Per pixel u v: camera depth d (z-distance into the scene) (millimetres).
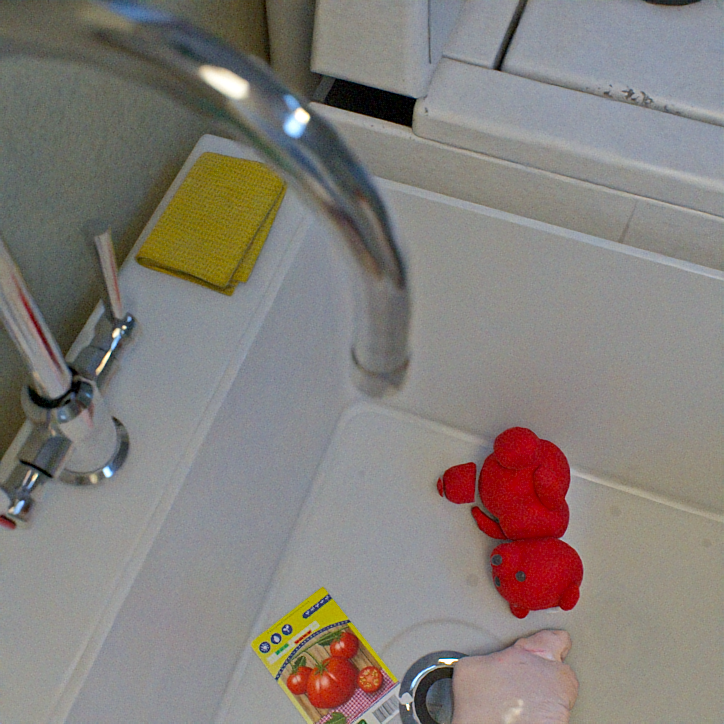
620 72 704
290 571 865
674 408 795
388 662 823
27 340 455
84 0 260
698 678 819
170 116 741
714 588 861
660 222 695
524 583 788
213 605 705
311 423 844
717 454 826
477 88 696
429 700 803
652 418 817
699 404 780
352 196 283
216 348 626
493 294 759
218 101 263
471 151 704
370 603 850
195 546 630
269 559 830
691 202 669
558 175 693
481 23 735
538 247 699
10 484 504
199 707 742
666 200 675
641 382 783
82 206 650
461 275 754
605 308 727
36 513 508
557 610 815
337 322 832
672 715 802
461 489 859
